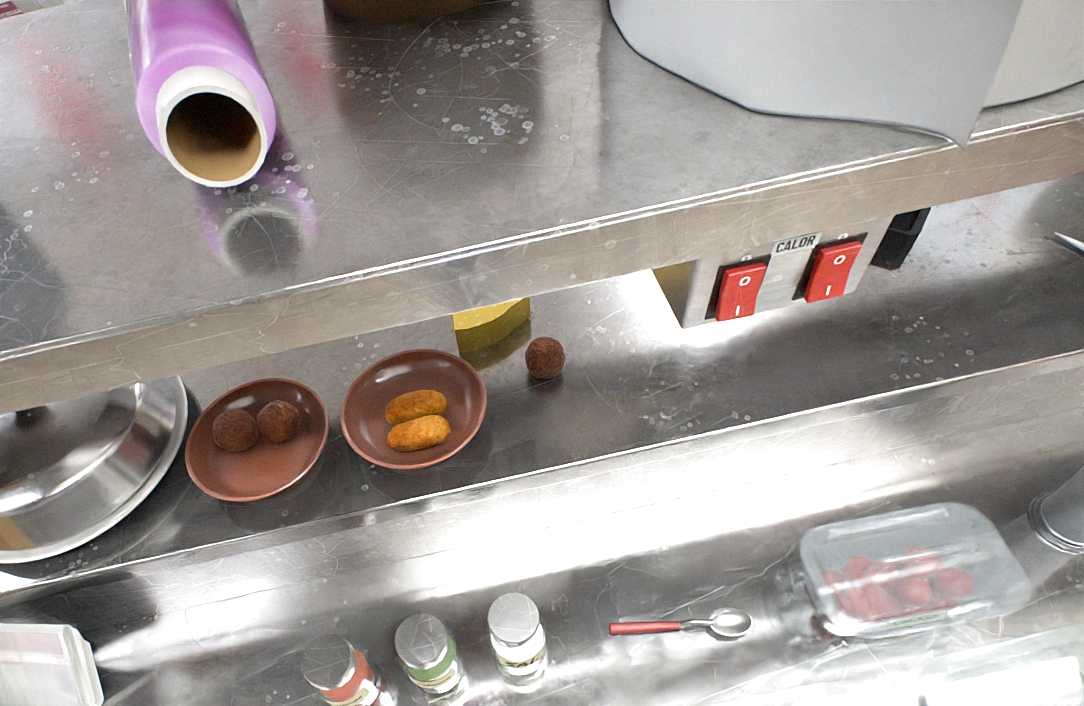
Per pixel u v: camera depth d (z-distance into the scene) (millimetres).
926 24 272
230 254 321
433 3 418
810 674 596
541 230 304
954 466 688
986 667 582
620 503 690
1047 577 617
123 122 403
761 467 681
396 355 652
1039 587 613
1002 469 680
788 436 635
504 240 303
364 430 630
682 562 668
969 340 621
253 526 606
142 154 381
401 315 330
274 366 712
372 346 710
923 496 675
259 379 657
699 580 655
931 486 679
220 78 306
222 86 302
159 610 698
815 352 635
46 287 325
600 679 616
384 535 650
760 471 689
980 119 308
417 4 418
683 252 330
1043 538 637
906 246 683
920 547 601
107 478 587
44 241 346
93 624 697
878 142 308
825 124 320
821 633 614
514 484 609
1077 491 592
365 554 678
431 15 425
